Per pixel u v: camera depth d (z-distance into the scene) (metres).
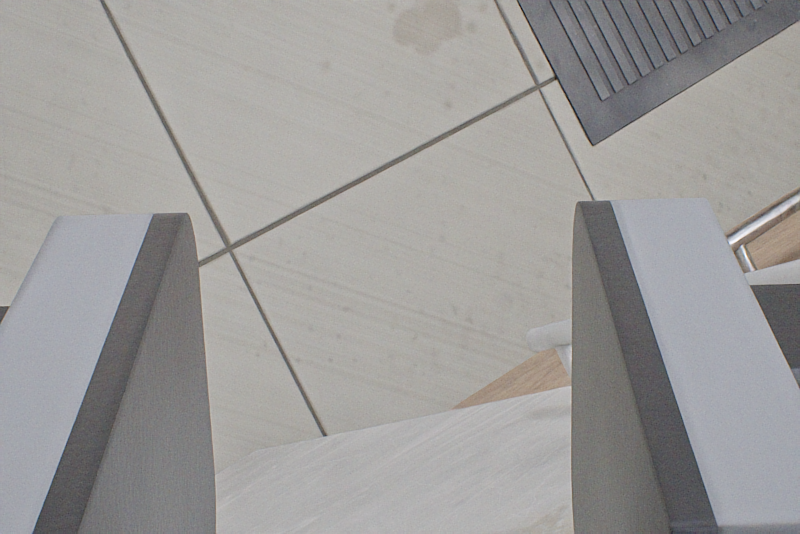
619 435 0.076
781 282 0.725
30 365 0.075
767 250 1.218
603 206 0.091
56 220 0.091
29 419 0.070
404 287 1.400
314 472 1.054
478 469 0.849
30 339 0.077
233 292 1.322
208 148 1.333
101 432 0.069
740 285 0.081
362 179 1.401
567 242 1.492
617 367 0.076
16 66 1.266
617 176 1.534
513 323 1.448
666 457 0.066
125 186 1.293
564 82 1.518
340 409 1.350
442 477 0.870
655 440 0.067
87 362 0.075
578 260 0.094
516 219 1.469
